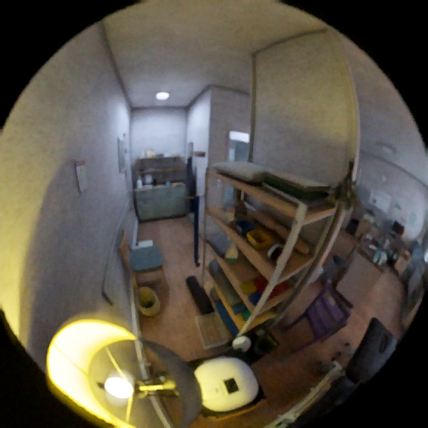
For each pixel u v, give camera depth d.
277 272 0.537
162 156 2.989
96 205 0.949
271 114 0.857
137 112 2.420
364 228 2.600
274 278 0.556
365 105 0.545
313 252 0.727
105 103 0.844
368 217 2.449
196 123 2.388
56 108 0.218
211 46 0.627
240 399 0.220
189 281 1.778
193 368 0.507
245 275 1.016
